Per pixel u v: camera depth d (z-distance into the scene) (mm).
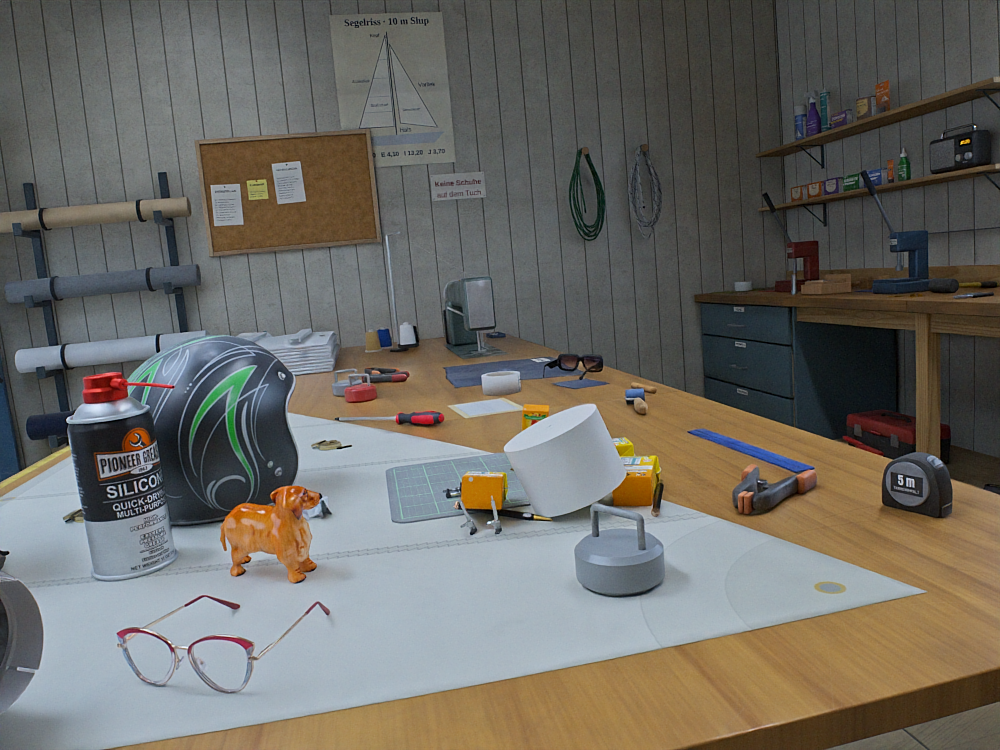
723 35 4108
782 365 3458
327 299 3864
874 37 3398
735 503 881
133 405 846
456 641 628
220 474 997
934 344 2554
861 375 3468
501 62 3885
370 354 3373
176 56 3566
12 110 3448
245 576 816
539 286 4083
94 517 824
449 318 3382
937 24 3014
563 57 3946
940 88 3049
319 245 3796
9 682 519
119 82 3529
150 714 549
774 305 3428
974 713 1624
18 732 533
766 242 4320
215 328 3769
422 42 3785
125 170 3587
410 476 1172
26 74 3440
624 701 519
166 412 965
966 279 3021
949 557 696
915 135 3230
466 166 3919
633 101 4054
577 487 880
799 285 3634
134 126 3569
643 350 4251
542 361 2521
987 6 2755
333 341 3056
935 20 3021
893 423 3014
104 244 3611
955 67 2955
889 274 3483
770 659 554
